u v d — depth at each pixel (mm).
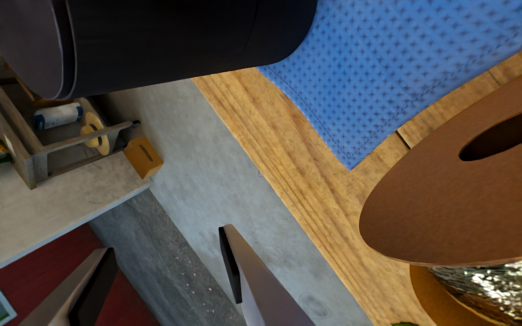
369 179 212
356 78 185
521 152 80
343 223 245
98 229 4442
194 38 110
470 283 78
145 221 2980
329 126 211
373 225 113
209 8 107
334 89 197
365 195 220
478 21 137
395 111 178
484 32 137
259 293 54
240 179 1687
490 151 120
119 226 3655
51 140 2114
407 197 112
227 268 81
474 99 152
